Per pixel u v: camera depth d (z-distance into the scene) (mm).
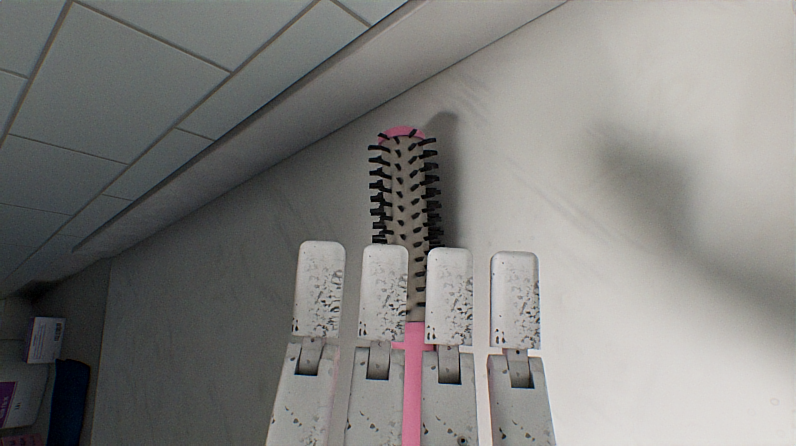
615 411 202
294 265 389
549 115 252
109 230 599
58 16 251
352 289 334
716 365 180
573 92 245
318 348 129
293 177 416
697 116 201
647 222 208
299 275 133
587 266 223
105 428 626
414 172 259
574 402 215
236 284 450
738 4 198
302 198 400
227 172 449
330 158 383
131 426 565
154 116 357
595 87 237
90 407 685
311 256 133
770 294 172
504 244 256
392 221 264
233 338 435
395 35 275
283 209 417
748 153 186
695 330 187
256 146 400
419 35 276
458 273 131
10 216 547
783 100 181
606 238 219
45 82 306
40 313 1052
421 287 245
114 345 660
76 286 868
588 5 248
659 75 216
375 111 354
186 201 517
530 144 257
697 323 187
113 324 680
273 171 442
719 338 181
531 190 251
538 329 127
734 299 180
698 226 193
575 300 223
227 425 414
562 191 239
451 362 126
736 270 181
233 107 353
